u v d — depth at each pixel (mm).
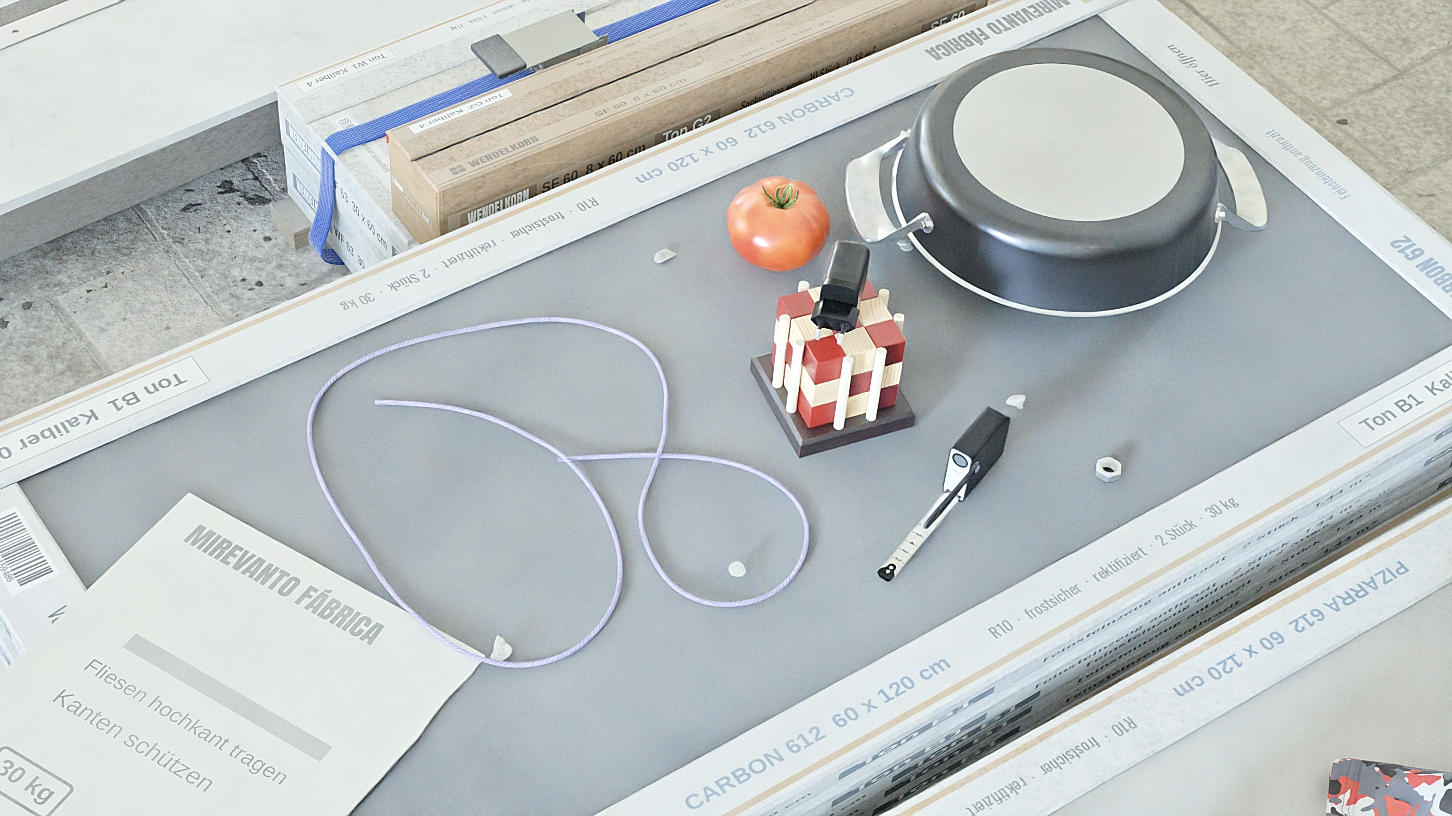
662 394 2025
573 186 2171
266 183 2508
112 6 2460
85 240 2439
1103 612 1901
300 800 1744
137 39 2431
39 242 2330
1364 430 2041
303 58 2428
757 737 1806
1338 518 2060
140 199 2375
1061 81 2154
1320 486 1998
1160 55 2338
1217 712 1847
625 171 2188
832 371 1944
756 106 2255
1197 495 1984
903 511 1960
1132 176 2080
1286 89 2703
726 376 2042
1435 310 2144
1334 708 1861
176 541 1889
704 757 1791
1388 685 1878
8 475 1921
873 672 1850
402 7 2487
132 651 1817
